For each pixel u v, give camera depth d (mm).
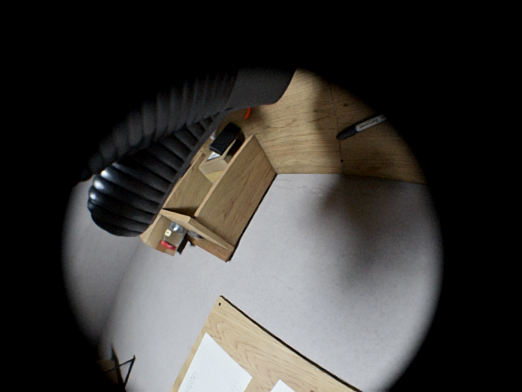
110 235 1051
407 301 215
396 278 241
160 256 838
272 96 144
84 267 940
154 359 531
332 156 345
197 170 623
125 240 1161
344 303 281
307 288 337
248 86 96
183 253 693
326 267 331
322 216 384
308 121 287
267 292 387
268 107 296
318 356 266
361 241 306
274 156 456
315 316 303
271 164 501
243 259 475
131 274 1068
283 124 326
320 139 317
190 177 612
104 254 1050
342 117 238
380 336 221
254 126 371
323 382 232
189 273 604
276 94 146
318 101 231
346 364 233
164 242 530
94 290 1038
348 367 229
